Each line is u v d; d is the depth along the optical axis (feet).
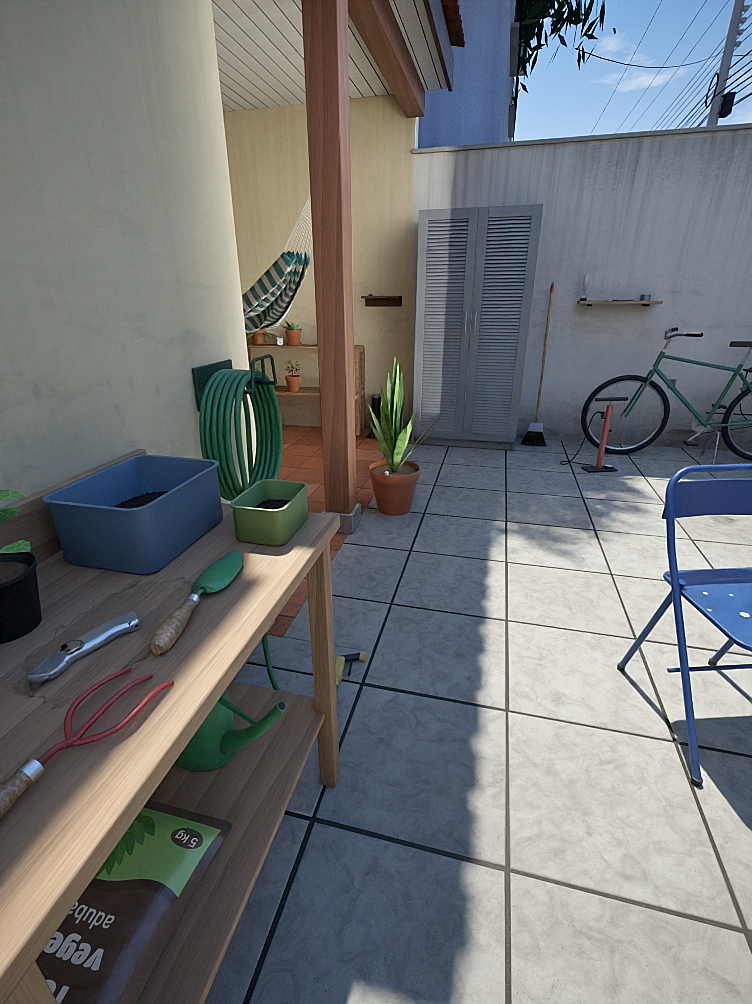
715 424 12.549
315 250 7.410
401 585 7.556
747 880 3.746
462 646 6.249
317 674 3.957
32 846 1.433
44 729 1.819
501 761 4.712
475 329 12.799
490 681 5.682
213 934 2.696
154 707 1.912
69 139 2.962
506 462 12.982
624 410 13.185
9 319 2.706
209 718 3.459
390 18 8.643
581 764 4.673
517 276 12.091
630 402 13.057
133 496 3.489
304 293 14.994
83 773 1.651
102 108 3.173
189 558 2.989
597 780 4.519
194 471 3.446
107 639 2.244
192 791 3.473
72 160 2.995
